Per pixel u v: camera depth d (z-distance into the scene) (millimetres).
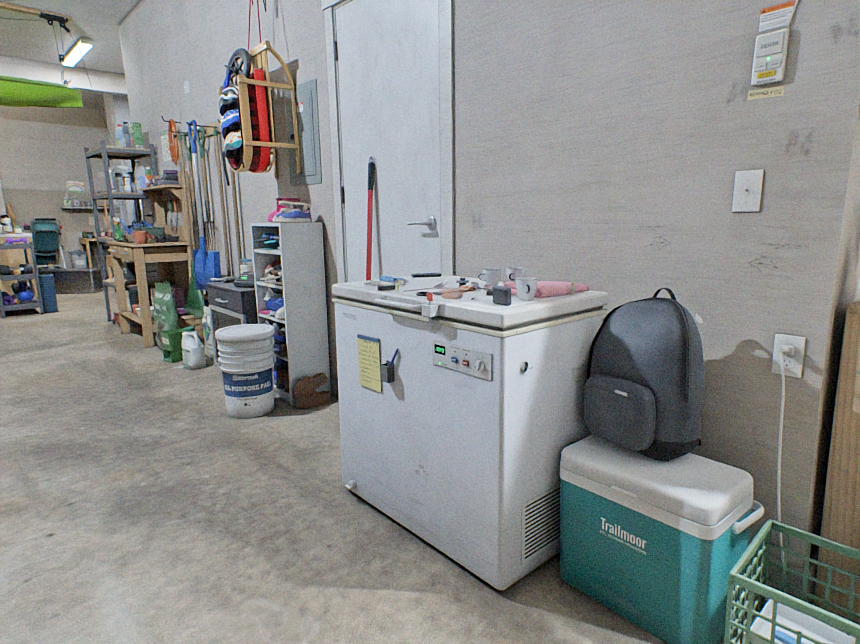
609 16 1804
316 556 1863
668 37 1675
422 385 1794
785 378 1558
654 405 1512
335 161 3109
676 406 1511
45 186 9963
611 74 1822
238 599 1670
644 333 1567
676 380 1507
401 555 1859
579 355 1756
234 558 1864
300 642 1500
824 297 1466
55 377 4007
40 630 1580
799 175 1472
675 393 1504
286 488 2323
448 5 2308
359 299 2006
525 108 2096
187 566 1831
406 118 2621
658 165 1743
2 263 7419
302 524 2054
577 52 1905
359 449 2149
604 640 1493
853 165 1411
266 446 2744
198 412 3237
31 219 9189
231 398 3118
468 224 2403
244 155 3232
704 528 1358
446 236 2500
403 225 2745
